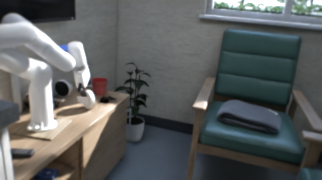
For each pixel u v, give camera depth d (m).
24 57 1.074
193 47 2.175
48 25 1.510
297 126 2.102
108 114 1.512
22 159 1.024
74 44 1.241
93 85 1.702
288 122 1.698
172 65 2.278
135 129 2.140
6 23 0.961
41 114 1.201
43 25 1.472
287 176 1.918
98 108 1.531
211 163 2.000
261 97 1.897
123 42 2.358
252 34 1.891
